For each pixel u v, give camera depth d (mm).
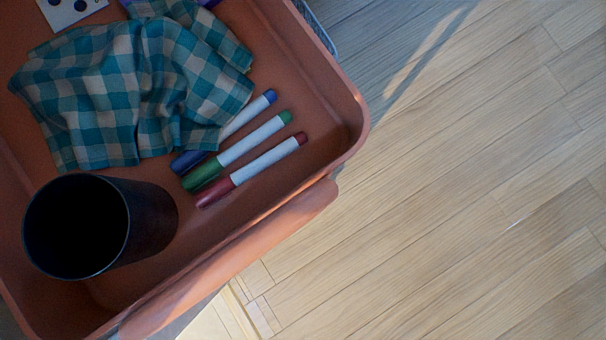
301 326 987
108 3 367
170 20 316
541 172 1046
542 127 1063
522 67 1085
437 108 1067
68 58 328
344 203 1030
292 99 358
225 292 992
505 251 1017
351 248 1014
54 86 320
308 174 348
